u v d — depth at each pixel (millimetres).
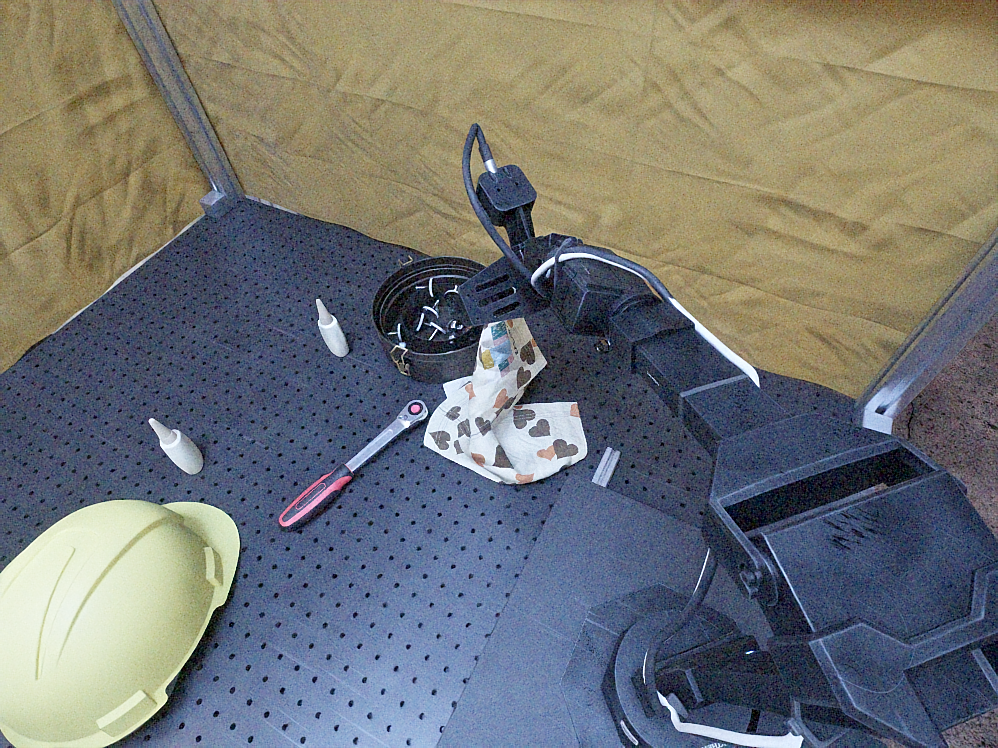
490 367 704
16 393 892
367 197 1001
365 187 984
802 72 551
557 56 655
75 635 522
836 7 503
